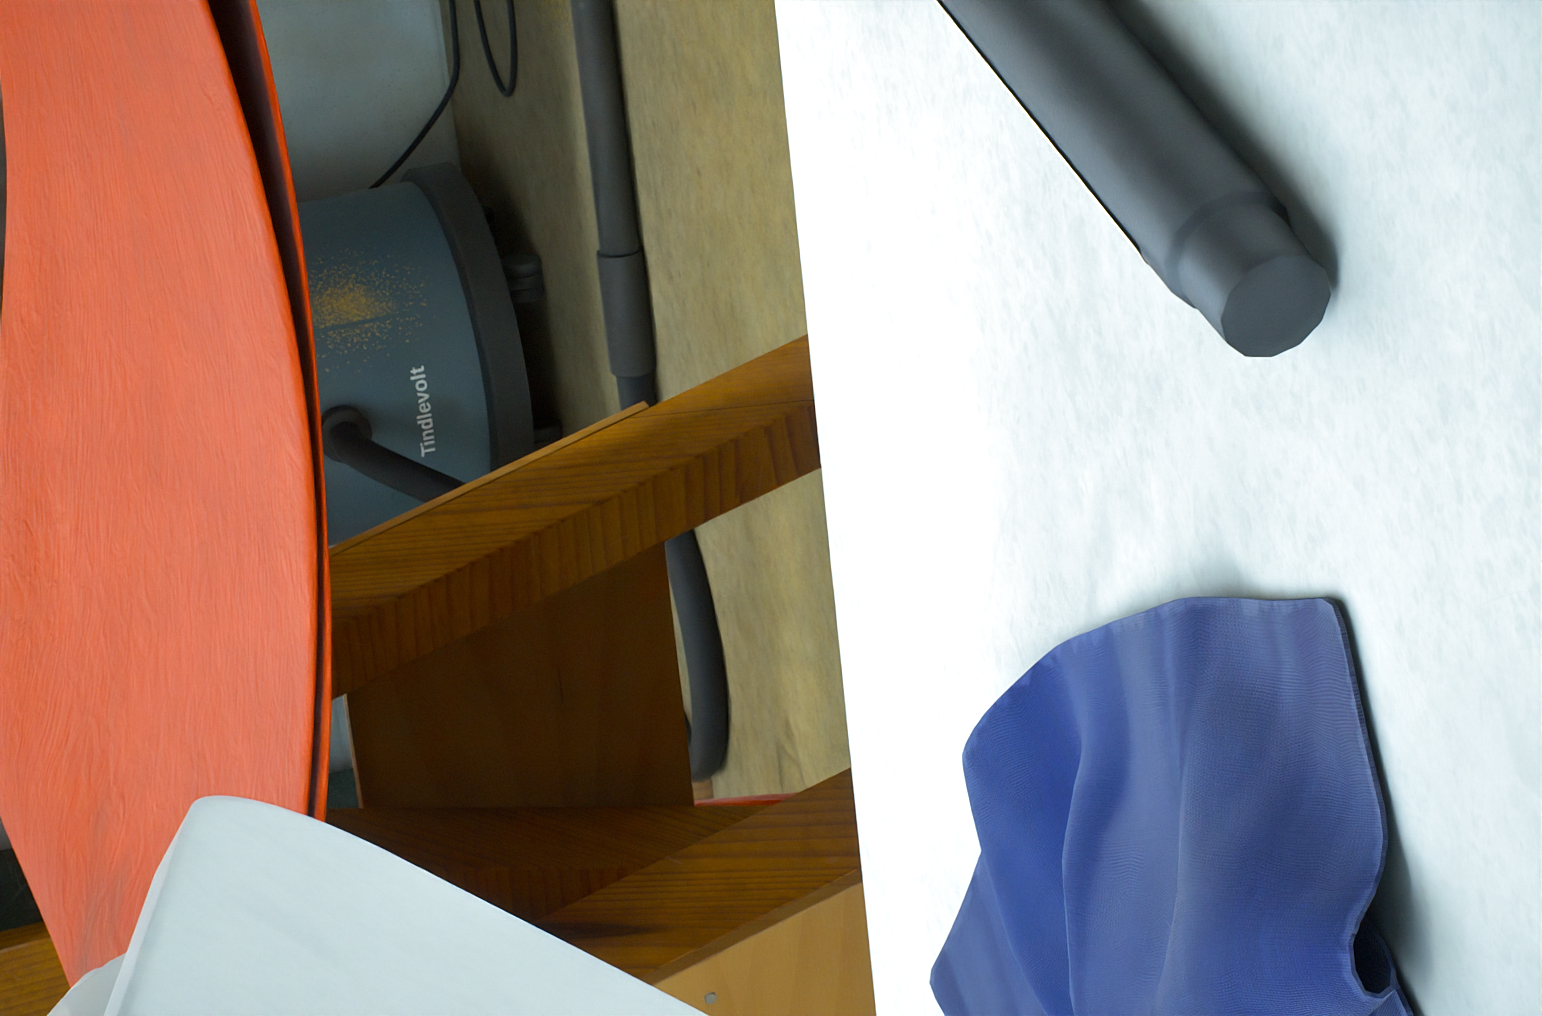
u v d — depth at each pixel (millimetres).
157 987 121
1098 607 566
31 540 2329
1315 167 469
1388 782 486
